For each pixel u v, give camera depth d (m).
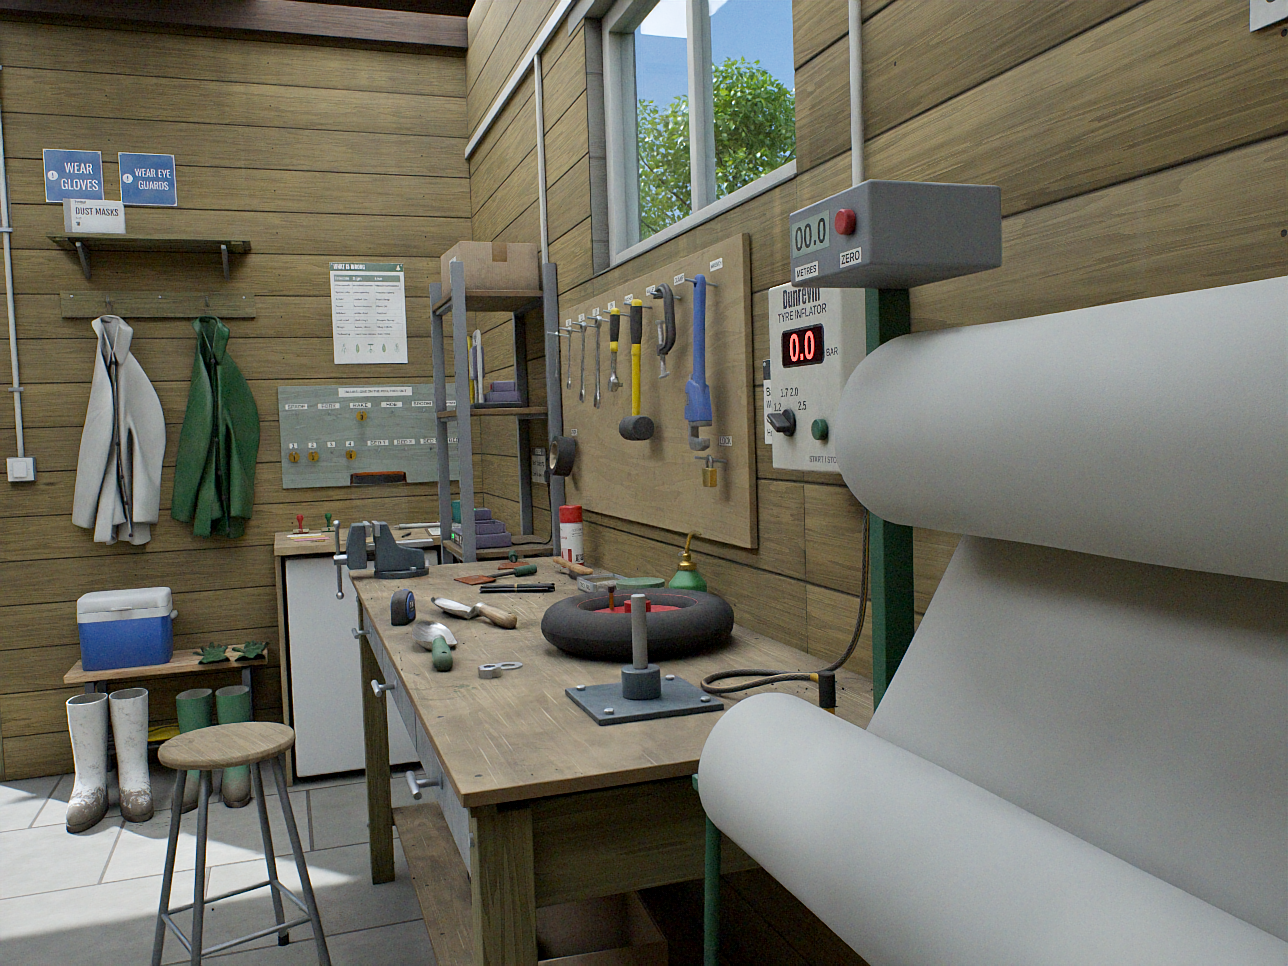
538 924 2.152
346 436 4.408
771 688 1.562
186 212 4.187
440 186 4.505
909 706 1.101
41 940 2.757
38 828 3.560
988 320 1.297
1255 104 0.933
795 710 1.036
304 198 4.328
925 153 1.403
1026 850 0.694
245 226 4.260
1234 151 0.957
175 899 2.976
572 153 3.012
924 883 0.725
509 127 3.766
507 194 3.853
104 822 3.596
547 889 1.234
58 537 4.090
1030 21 1.201
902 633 1.208
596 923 2.184
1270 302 0.662
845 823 0.829
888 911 0.748
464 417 3.164
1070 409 0.784
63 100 4.030
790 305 1.550
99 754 3.671
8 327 4.004
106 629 3.909
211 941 2.720
